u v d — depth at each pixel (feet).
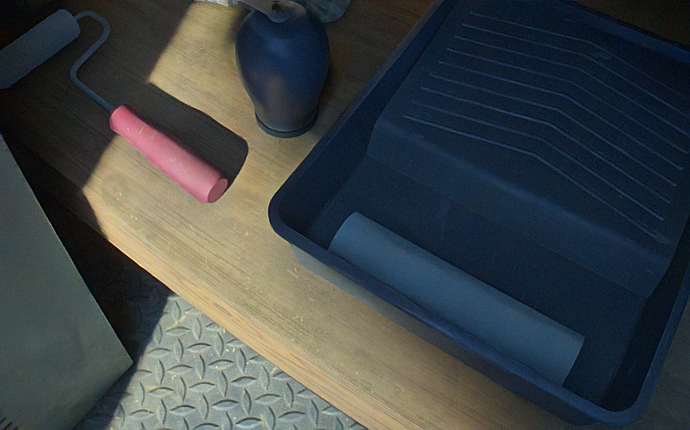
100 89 2.221
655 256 1.501
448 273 1.482
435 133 1.845
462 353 1.415
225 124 2.068
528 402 1.380
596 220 1.593
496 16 2.062
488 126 1.827
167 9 2.481
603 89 1.826
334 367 1.500
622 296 1.519
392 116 1.906
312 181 1.711
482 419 1.369
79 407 2.289
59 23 2.318
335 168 1.793
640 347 1.337
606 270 1.557
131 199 1.899
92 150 2.039
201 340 2.585
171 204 1.876
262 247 1.752
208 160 1.883
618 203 1.608
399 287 1.489
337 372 1.492
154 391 2.445
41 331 1.938
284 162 1.945
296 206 1.681
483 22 2.057
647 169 1.647
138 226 1.832
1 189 1.599
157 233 1.811
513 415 1.364
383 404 1.429
